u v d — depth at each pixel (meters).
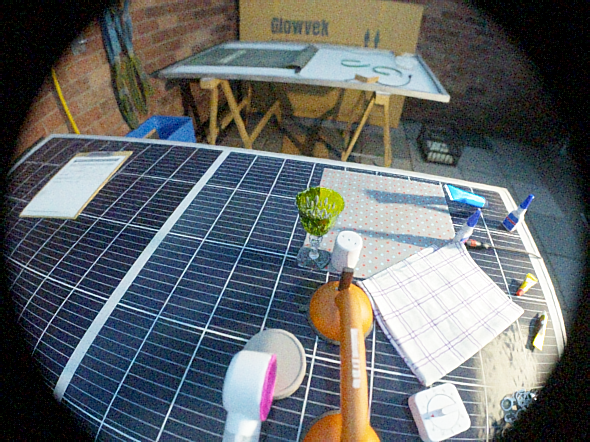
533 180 2.133
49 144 0.872
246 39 2.474
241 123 1.798
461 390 0.346
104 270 0.484
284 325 0.419
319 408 0.336
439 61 2.351
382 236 0.557
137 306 0.434
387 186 0.682
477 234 0.567
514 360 0.368
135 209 0.609
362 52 2.018
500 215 0.615
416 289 0.462
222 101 2.596
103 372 0.353
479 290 0.460
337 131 2.620
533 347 0.381
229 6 2.267
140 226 0.569
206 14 1.962
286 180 0.696
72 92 1.072
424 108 2.726
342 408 0.262
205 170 0.725
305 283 0.475
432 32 2.182
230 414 0.265
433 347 0.389
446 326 0.413
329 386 0.356
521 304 0.441
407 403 0.338
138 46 1.397
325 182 0.690
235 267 0.497
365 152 2.335
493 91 2.395
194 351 0.386
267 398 0.301
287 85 2.669
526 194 1.976
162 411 0.324
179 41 1.745
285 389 0.317
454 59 2.297
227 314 0.430
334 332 0.391
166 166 0.739
